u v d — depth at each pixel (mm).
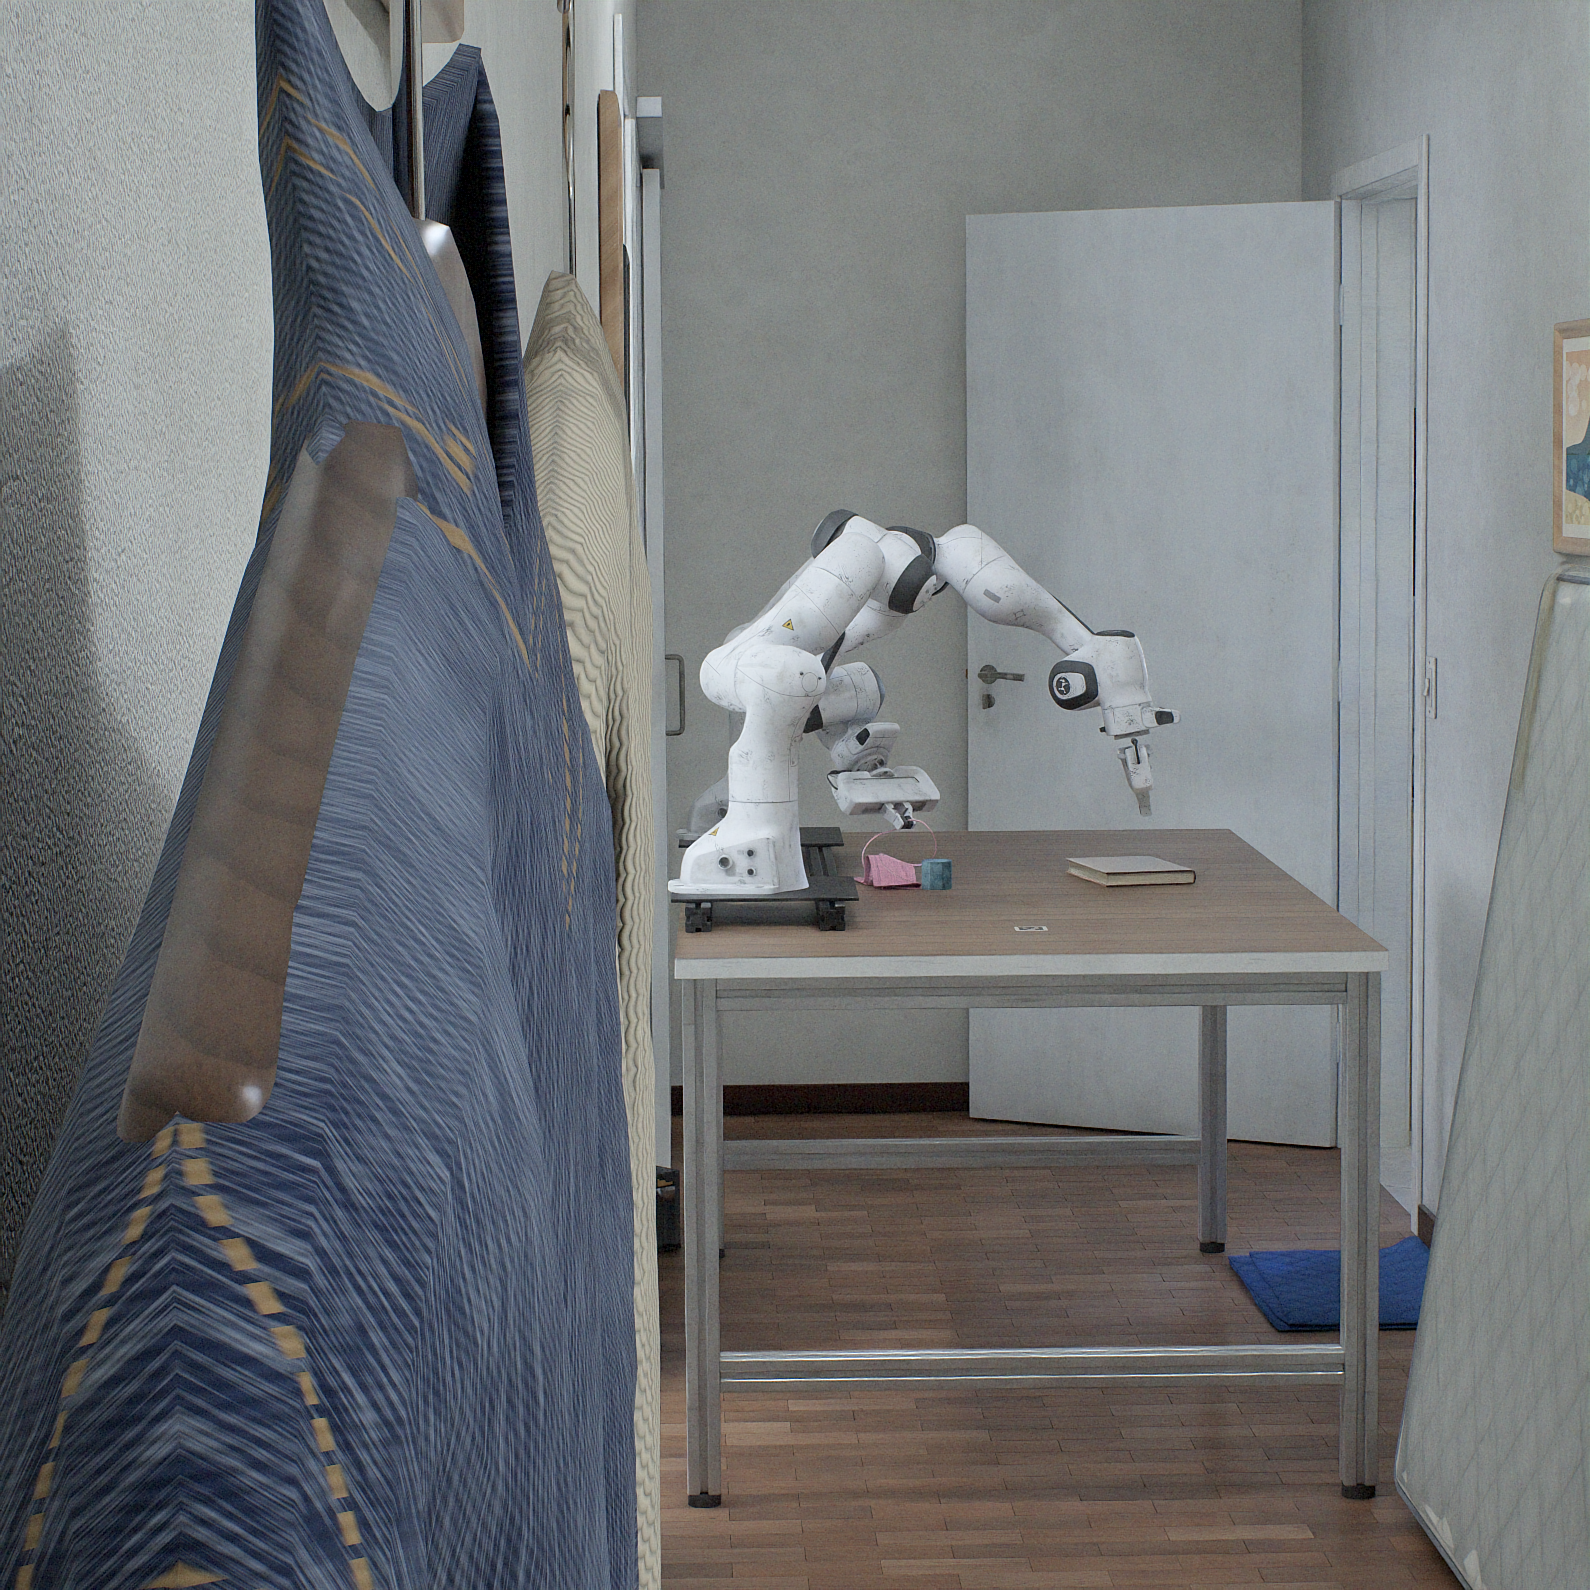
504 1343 260
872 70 8765
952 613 8884
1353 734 8387
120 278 566
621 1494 601
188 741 639
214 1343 228
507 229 502
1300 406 8322
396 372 364
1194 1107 8581
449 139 494
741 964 5534
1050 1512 5578
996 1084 8813
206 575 666
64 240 515
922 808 6512
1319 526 8324
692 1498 5622
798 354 8818
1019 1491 5692
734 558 8855
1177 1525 5504
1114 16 8772
